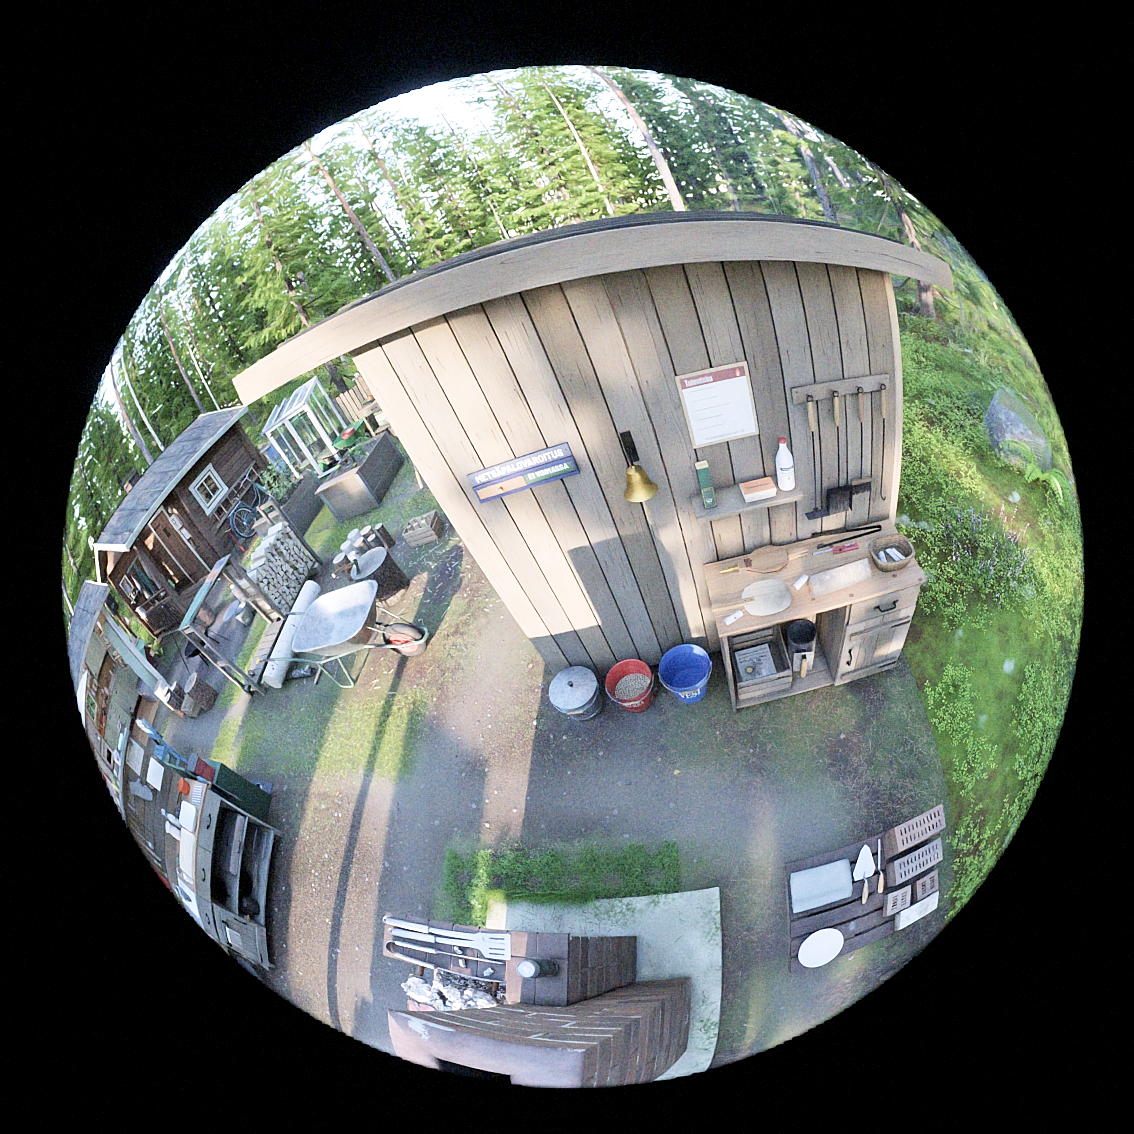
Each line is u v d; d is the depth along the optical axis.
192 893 1.426
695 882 1.834
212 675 4.813
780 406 1.599
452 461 1.823
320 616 3.638
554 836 2.260
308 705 3.688
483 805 2.527
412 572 4.516
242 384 1.260
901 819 1.583
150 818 1.643
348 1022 1.315
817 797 1.894
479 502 1.969
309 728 3.463
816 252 0.958
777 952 1.387
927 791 1.600
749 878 1.746
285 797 2.994
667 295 1.333
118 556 5.246
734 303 1.329
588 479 1.882
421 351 1.484
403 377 1.552
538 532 2.082
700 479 1.725
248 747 3.563
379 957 1.858
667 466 1.826
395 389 1.585
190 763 2.426
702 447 1.755
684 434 1.719
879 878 1.322
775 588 1.909
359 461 6.083
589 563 2.209
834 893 1.380
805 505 1.925
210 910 1.465
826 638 2.248
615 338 1.458
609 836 2.166
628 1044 0.555
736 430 1.686
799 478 1.826
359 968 1.788
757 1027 1.031
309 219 20.564
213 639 5.267
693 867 1.895
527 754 2.693
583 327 1.432
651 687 2.498
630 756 2.465
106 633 4.152
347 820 2.697
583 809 2.328
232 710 4.089
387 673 3.619
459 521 2.042
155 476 6.052
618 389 1.599
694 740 2.395
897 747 1.858
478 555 2.185
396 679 3.533
